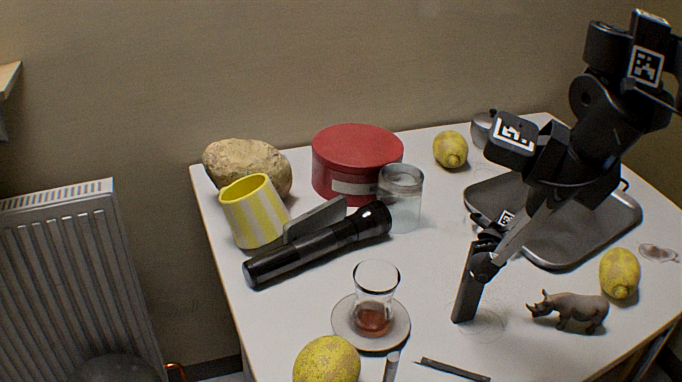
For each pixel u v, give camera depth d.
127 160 0.945
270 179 0.807
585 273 0.748
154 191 1.006
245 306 0.678
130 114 0.898
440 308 0.686
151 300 1.155
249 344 0.622
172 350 1.274
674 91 1.228
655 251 0.792
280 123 1.036
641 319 0.652
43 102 0.810
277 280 0.725
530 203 0.481
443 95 1.157
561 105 1.339
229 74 0.935
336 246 0.758
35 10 0.714
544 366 0.592
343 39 0.985
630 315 0.661
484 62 1.150
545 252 0.789
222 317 1.275
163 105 0.915
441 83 1.136
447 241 0.815
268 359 0.603
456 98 1.177
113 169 0.942
